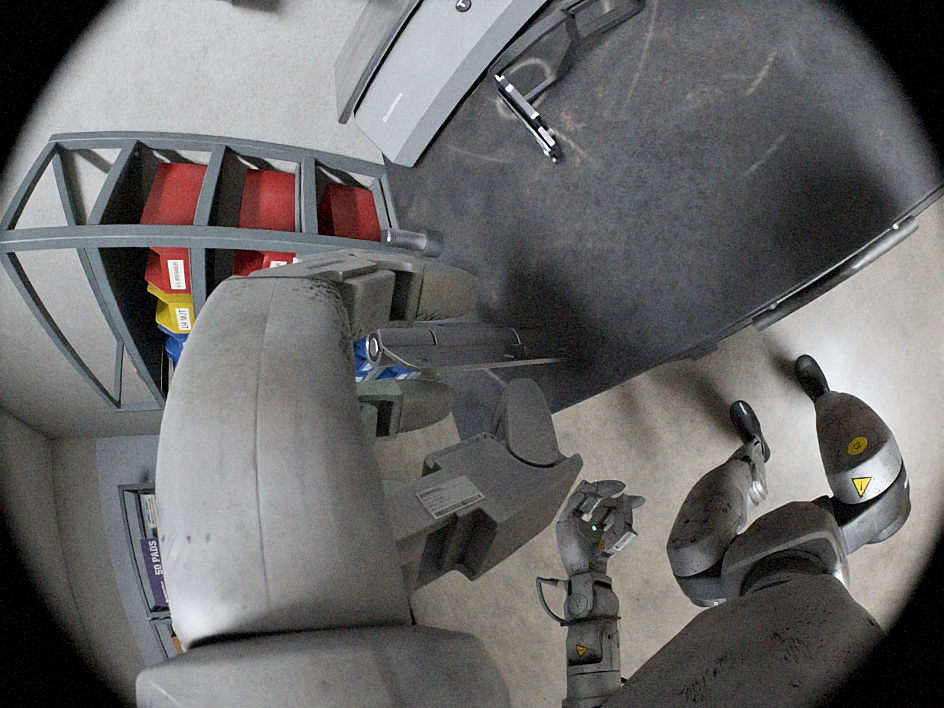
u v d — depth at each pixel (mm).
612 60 200
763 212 142
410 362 162
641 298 209
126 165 386
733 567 230
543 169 264
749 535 248
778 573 174
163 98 390
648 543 1000
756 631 113
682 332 189
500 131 299
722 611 163
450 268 140
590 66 215
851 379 540
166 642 1282
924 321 352
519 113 216
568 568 357
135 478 1777
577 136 235
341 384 54
